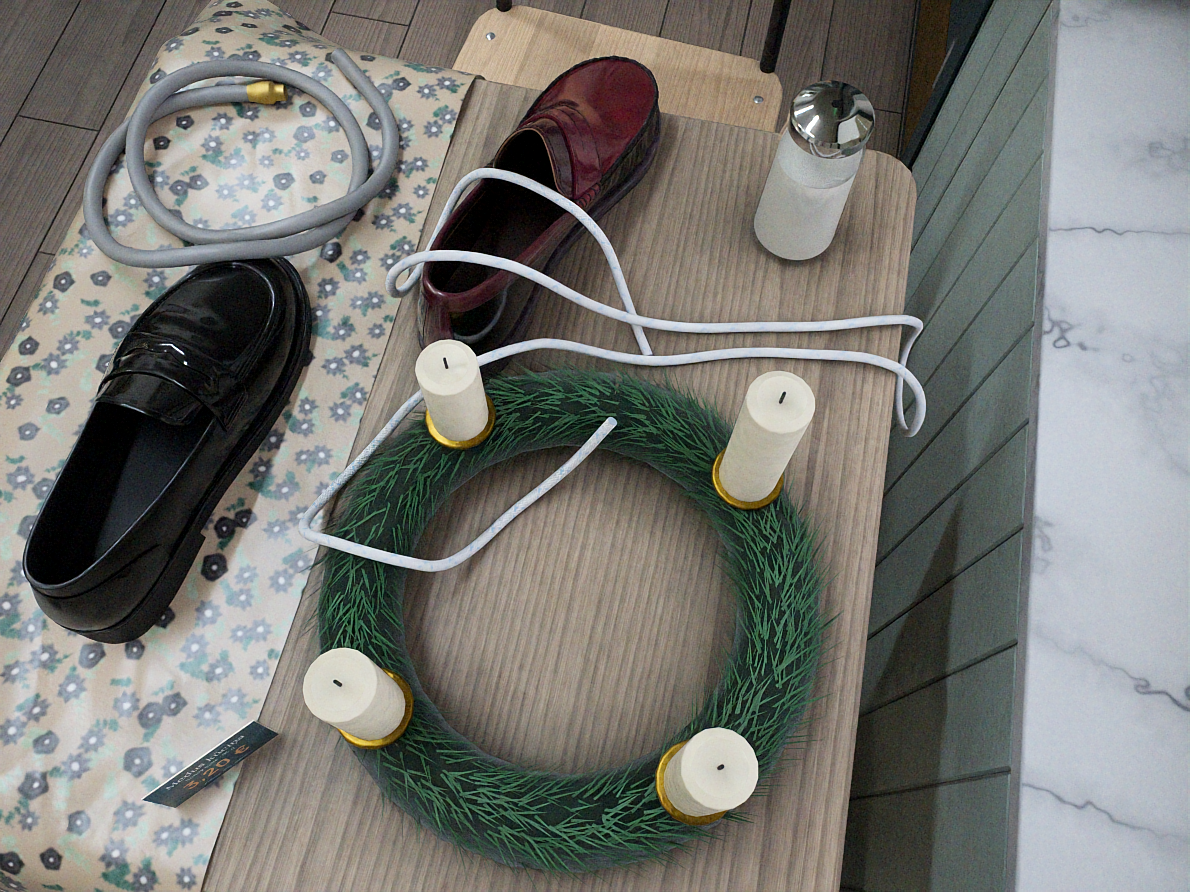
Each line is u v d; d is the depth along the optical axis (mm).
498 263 612
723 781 442
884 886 940
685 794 455
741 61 1164
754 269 726
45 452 661
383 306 710
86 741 592
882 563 1202
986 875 713
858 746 1138
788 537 593
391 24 1782
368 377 688
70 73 1730
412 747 546
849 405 685
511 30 1178
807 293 719
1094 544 753
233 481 657
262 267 680
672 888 566
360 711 466
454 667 613
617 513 653
